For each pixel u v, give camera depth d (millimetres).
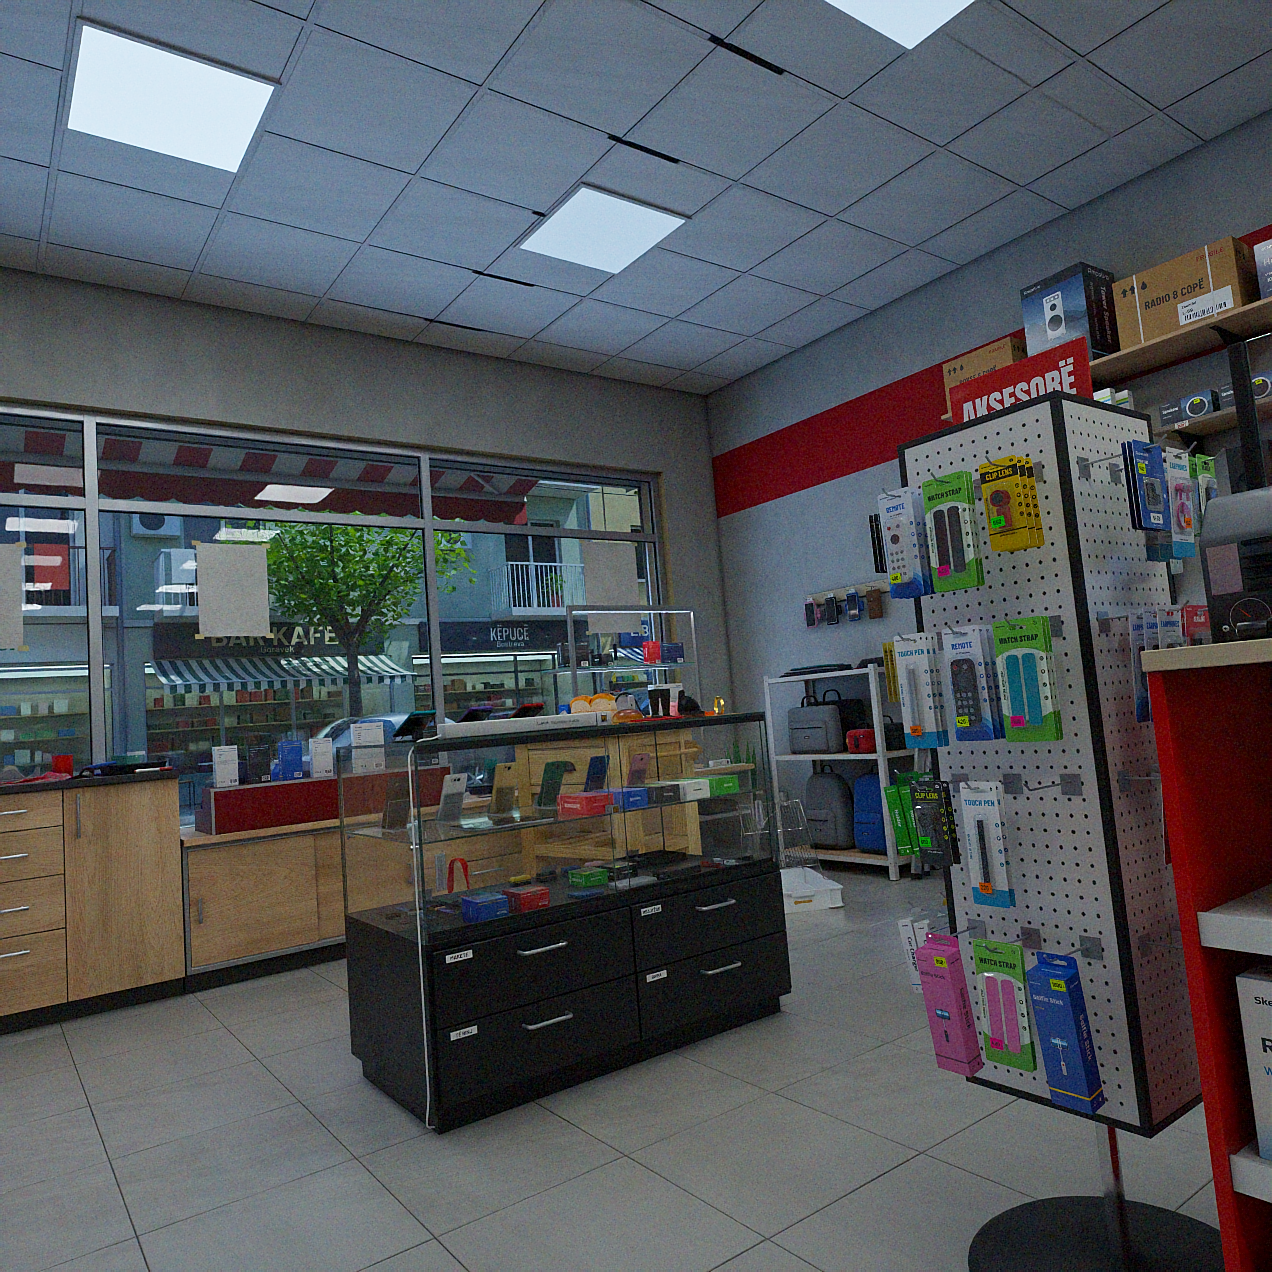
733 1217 1762
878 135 3681
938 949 1448
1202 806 1104
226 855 3822
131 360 4384
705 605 6325
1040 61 3320
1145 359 3978
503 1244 1735
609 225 4167
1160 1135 1941
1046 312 4186
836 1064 2459
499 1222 1813
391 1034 2413
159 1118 2467
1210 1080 1047
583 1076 2474
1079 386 1513
